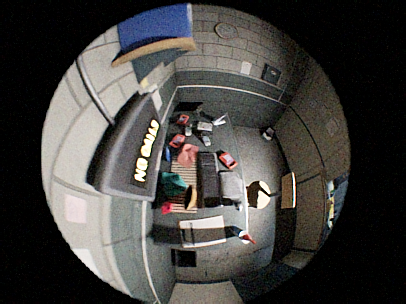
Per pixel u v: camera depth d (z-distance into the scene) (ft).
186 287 1.174
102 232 0.427
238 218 1.731
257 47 1.411
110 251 0.361
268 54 1.497
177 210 1.861
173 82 3.173
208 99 4.653
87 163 0.481
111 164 0.576
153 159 1.420
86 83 0.212
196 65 2.900
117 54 0.365
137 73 0.927
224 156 2.421
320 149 1.743
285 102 3.643
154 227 1.649
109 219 0.620
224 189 1.983
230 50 2.008
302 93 2.085
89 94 0.341
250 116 5.446
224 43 1.726
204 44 1.894
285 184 1.886
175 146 2.585
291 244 1.811
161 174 2.285
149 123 1.224
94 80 0.312
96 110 0.512
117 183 0.626
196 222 1.730
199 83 3.784
